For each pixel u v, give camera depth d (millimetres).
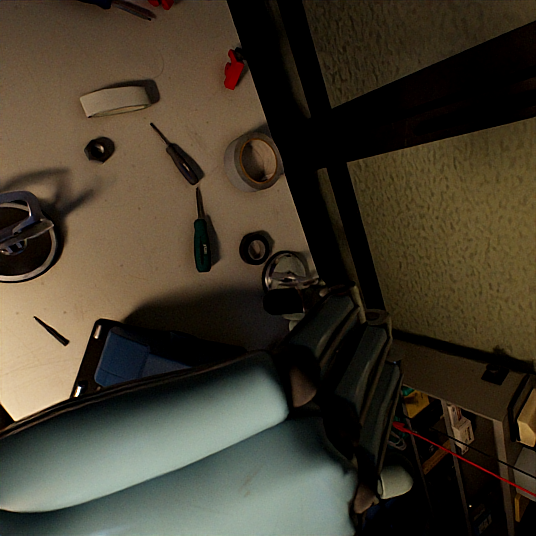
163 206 575
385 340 134
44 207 472
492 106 540
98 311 525
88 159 500
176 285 600
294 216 752
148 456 72
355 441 90
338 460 85
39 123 461
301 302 152
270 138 645
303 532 85
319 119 884
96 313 524
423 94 656
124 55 519
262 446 80
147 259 566
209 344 624
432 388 752
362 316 126
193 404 76
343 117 825
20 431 73
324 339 99
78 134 491
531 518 736
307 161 993
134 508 71
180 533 72
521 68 524
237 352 668
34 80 453
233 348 662
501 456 661
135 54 529
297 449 82
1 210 425
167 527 71
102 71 503
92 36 491
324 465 82
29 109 453
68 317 501
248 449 80
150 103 523
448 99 2479
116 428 72
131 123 534
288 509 80
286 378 83
